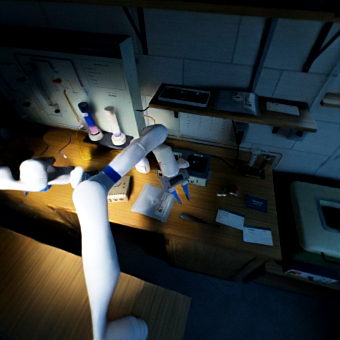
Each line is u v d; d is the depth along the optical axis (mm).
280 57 693
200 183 969
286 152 1019
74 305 786
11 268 871
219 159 1118
